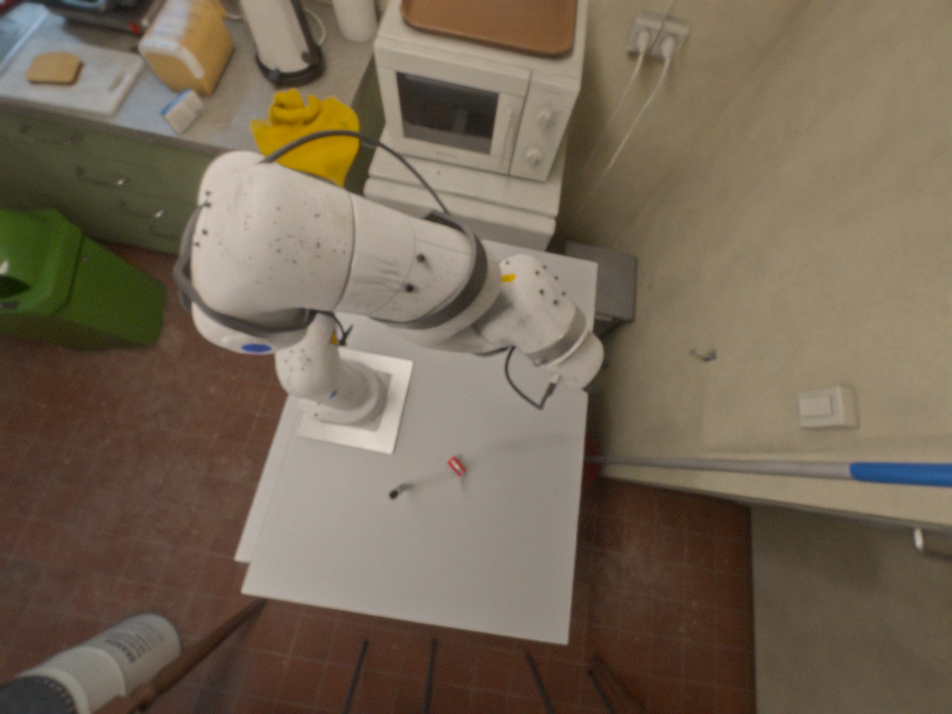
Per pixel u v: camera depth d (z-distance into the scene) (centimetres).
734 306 83.6
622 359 137.9
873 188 57.2
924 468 32.3
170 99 82.4
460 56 66.9
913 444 45.7
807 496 58.0
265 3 71.8
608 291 132.4
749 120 91.4
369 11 88.6
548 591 62.1
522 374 73.0
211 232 16.2
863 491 50.3
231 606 130.1
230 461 144.0
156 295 154.7
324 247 17.6
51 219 114.3
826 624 119.4
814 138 70.5
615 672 135.6
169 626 125.3
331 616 132.2
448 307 23.6
